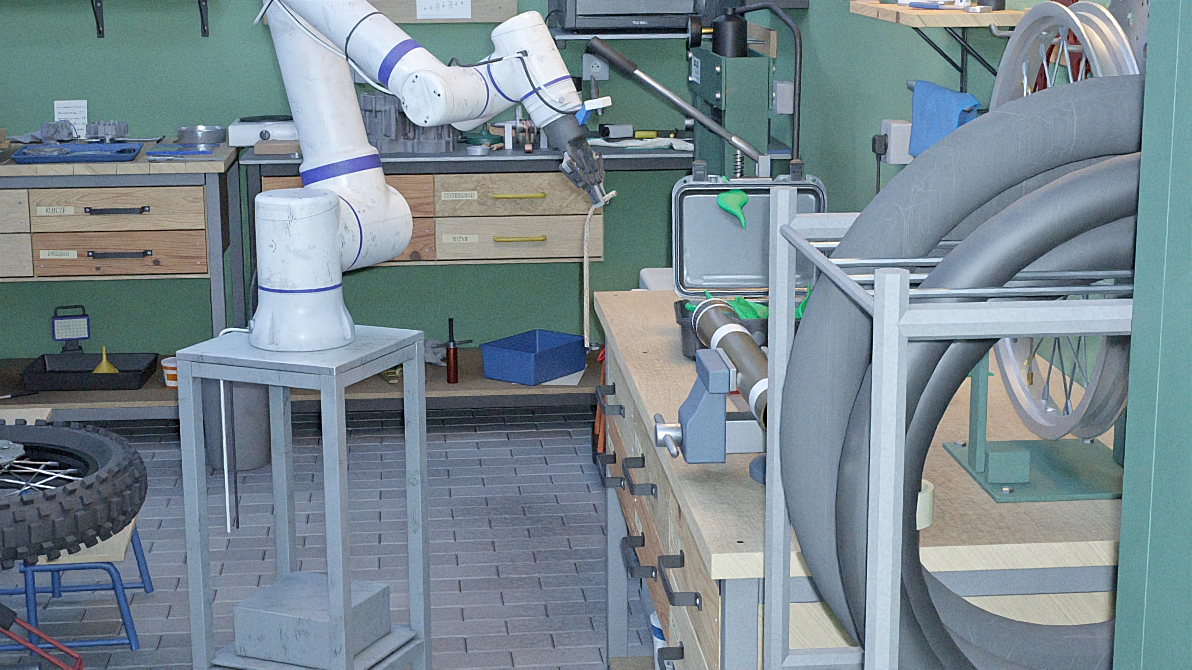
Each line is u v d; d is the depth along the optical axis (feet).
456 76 11.350
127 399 19.798
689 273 11.237
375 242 12.310
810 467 5.886
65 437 12.892
